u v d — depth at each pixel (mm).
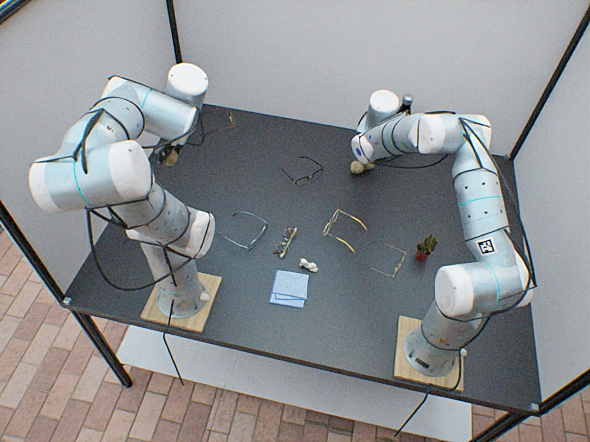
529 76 1672
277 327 1419
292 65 1859
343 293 1505
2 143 1077
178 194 1750
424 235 1672
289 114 2051
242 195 1759
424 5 1566
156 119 1074
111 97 964
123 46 1514
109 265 1536
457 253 1626
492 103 1789
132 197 766
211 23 1795
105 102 939
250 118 2055
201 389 2061
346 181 1829
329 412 1797
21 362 2104
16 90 1087
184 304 1376
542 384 1320
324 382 1872
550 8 1481
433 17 1590
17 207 1171
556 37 1546
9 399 1993
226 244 1610
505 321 1462
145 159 797
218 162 1868
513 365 1369
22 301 2298
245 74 1941
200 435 1937
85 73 1341
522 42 1585
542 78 1666
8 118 1080
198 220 1091
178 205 977
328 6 1643
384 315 1460
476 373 1349
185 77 1112
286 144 1954
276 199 1753
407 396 1849
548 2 1469
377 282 1537
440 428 1774
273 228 1664
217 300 1469
